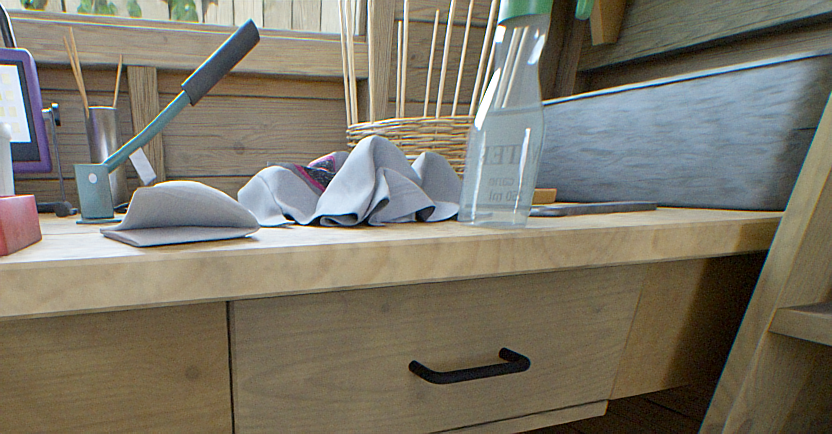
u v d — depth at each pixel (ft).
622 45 2.627
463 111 3.068
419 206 1.379
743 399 1.434
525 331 1.366
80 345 1.000
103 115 2.162
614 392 1.602
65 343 0.989
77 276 0.874
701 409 2.605
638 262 1.312
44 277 0.858
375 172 1.468
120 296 0.911
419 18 2.776
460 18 2.848
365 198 1.310
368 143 1.380
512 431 1.516
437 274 1.116
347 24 2.094
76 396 1.037
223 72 1.615
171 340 1.057
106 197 1.622
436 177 1.652
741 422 1.479
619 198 2.061
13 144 1.880
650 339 1.559
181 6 4.396
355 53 2.605
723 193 1.707
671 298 1.517
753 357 1.371
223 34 2.380
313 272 1.017
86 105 2.136
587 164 2.173
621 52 2.636
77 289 0.883
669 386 1.684
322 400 1.235
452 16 1.820
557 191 2.342
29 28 2.141
